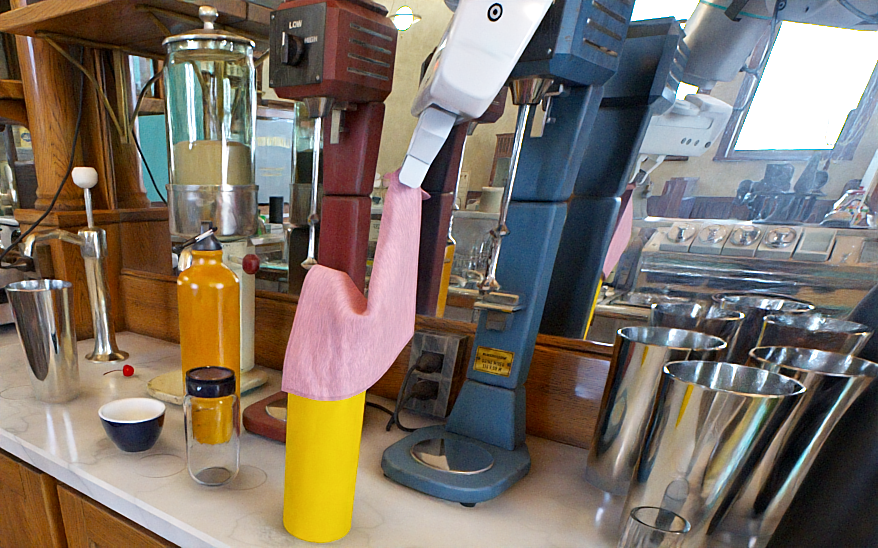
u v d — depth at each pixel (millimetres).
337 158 727
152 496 665
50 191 1168
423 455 699
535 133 565
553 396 789
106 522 750
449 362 834
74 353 915
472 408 736
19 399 946
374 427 854
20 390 985
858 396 464
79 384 1016
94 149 1202
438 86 335
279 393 903
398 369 927
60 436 814
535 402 807
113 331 1134
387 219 450
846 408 515
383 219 455
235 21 895
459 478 654
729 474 492
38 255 1185
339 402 505
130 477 706
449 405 869
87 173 984
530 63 481
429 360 826
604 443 664
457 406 749
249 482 698
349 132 705
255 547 576
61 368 902
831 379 504
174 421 867
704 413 476
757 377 515
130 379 1043
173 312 1226
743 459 484
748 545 587
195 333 717
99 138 1180
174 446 788
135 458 754
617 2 496
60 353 890
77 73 1152
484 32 318
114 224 1247
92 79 1056
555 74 487
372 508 646
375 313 448
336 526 574
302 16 584
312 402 508
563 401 783
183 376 765
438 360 832
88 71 1046
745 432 469
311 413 514
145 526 662
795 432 536
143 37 1004
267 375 1070
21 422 859
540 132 561
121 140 1148
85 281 1241
